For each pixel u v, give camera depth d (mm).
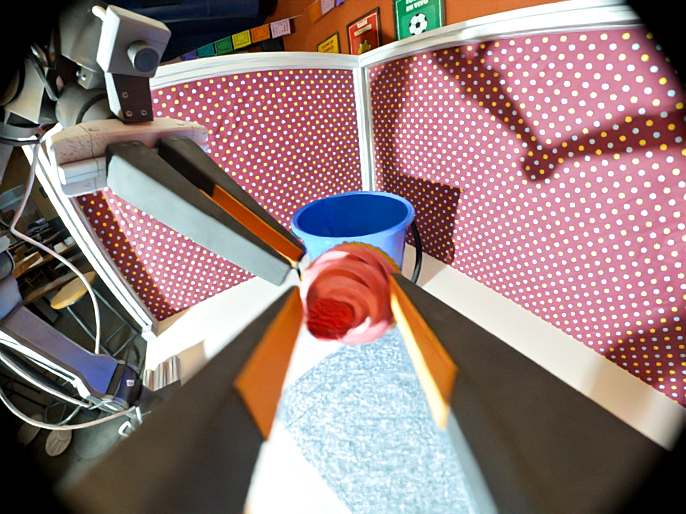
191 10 1364
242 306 636
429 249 749
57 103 80
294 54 464
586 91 220
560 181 329
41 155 234
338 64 541
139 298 522
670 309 198
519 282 496
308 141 653
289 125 595
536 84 284
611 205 259
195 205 94
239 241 100
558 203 349
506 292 541
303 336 531
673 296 192
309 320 84
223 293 694
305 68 530
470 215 559
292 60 471
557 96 264
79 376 198
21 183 2016
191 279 615
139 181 87
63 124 87
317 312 84
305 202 748
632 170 210
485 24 272
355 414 360
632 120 182
